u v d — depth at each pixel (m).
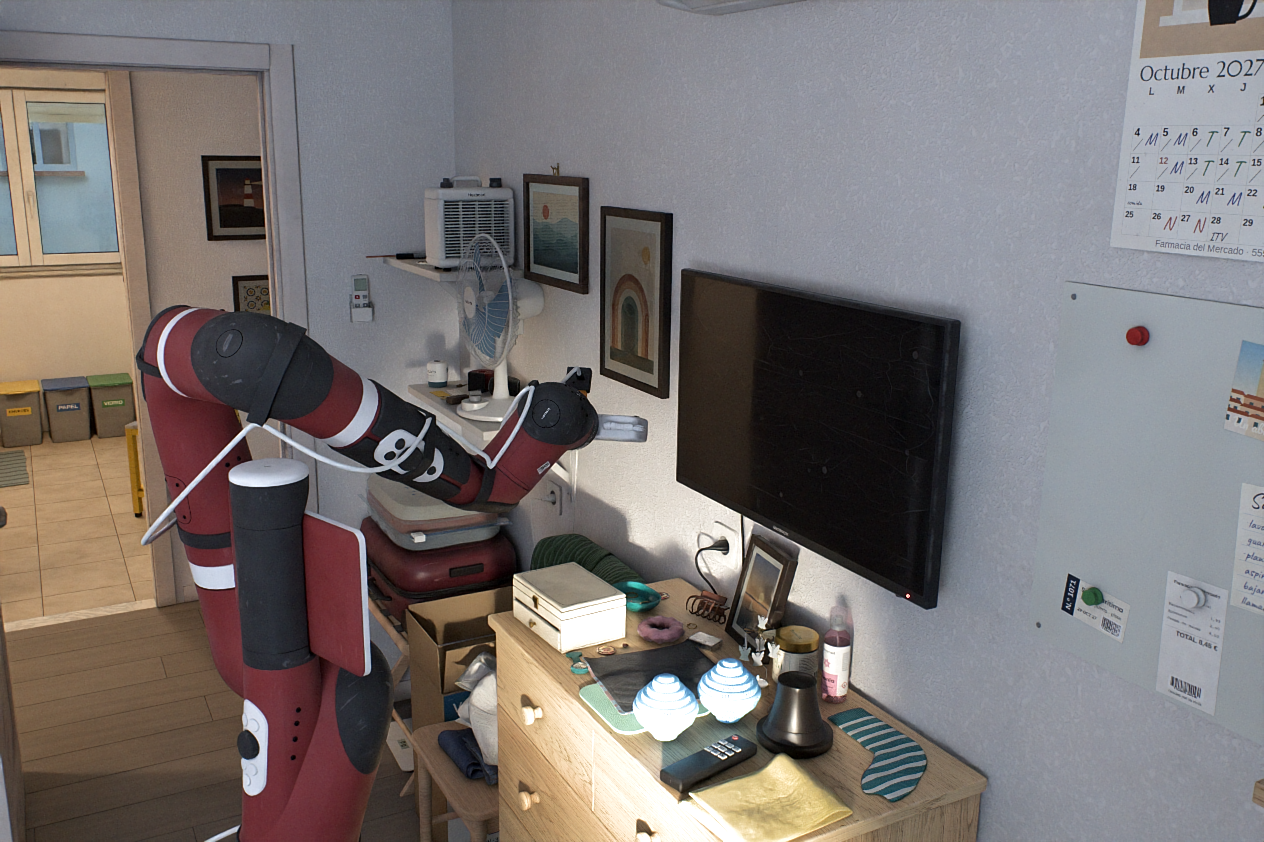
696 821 1.561
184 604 4.535
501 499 1.469
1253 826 1.326
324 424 1.232
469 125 3.333
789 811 1.564
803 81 1.926
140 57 2.987
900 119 1.727
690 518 2.418
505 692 2.224
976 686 1.707
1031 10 1.489
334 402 1.223
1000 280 1.583
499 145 3.145
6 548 5.126
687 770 1.647
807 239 1.961
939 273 1.687
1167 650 1.392
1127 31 1.366
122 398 7.018
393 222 3.419
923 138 1.688
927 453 1.620
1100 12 1.396
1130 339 1.375
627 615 2.240
